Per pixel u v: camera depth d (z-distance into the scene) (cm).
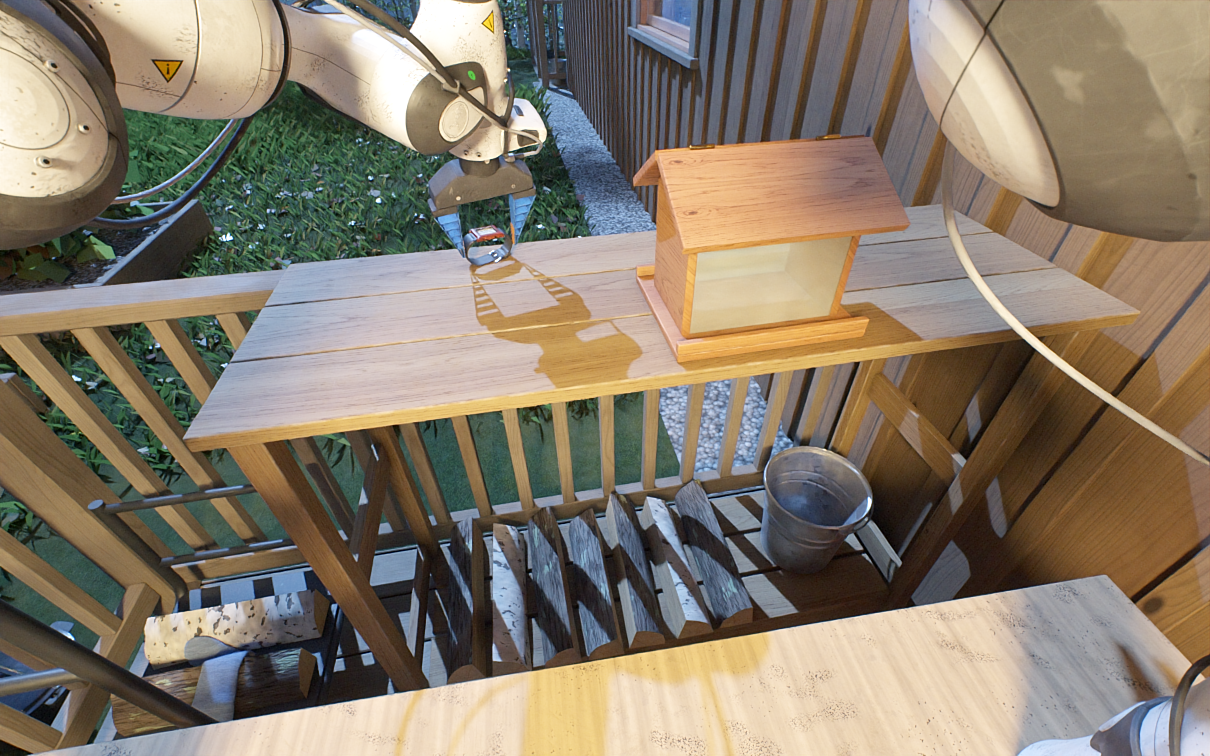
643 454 143.7
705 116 228.8
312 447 119.4
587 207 347.9
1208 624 72.8
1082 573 89.6
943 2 11.0
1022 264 84.8
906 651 51.4
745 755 44.9
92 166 22.1
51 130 20.3
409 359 66.7
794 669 50.2
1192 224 10.4
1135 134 9.3
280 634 114.9
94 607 116.5
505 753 45.2
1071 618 53.7
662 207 68.2
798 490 141.7
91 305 88.0
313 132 491.3
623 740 45.8
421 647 120.0
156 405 105.1
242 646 114.1
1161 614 77.1
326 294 79.7
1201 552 71.2
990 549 108.2
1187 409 72.0
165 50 29.4
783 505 145.0
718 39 206.3
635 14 314.6
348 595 83.0
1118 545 83.2
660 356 66.7
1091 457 84.0
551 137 487.9
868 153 62.2
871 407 141.1
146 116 532.7
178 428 110.5
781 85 164.7
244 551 121.5
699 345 64.4
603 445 136.4
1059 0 8.9
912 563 120.2
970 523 112.5
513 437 128.3
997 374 99.2
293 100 600.2
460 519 144.8
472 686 49.3
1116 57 8.7
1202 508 71.7
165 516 122.7
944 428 116.3
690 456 146.1
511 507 147.8
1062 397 89.0
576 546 135.4
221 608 114.1
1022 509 99.5
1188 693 31.9
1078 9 8.7
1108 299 76.2
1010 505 102.0
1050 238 87.4
